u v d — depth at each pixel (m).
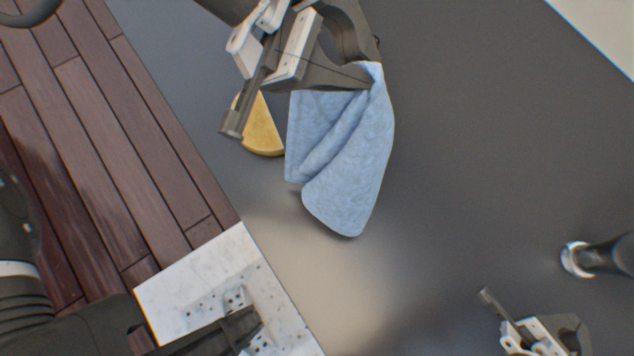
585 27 0.659
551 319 0.361
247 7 0.178
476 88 0.633
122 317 0.237
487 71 0.644
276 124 0.605
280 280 0.527
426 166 0.586
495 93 0.631
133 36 0.654
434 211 0.563
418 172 0.583
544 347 0.323
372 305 0.518
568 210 0.567
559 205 0.570
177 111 0.609
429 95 0.627
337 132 0.323
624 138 0.608
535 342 0.331
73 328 0.189
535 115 0.618
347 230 0.465
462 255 0.543
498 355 0.501
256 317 0.778
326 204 0.424
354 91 0.257
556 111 0.622
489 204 0.568
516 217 0.562
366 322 0.511
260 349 0.793
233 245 0.880
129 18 0.666
